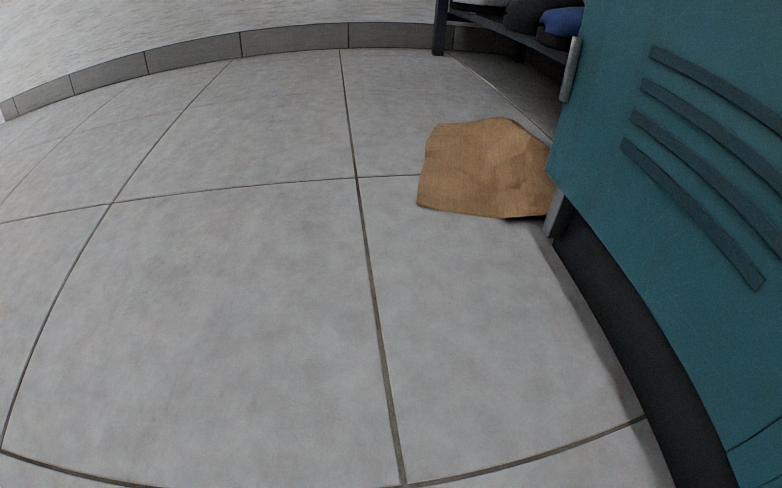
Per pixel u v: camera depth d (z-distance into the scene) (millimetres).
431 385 233
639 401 213
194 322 260
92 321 248
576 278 301
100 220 356
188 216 360
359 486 181
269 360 242
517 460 193
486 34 998
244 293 286
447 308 283
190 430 196
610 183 198
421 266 317
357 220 361
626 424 203
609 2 160
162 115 603
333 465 190
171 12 792
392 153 469
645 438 192
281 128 527
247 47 927
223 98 651
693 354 134
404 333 264
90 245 320
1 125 783
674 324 149
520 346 256
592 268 277
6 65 678
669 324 153
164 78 839
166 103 658
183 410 205
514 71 881
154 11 773
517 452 196
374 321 272
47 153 520
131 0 725
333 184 409
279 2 852
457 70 827
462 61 913
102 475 158
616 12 157
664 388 188
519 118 600
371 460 193
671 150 142
